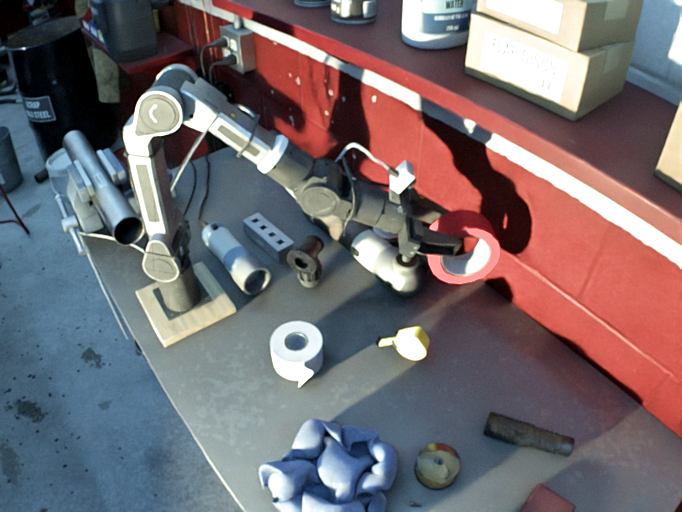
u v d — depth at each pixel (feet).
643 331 2.260
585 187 2.235
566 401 2.488
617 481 2.116
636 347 2.334
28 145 10.561
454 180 2.981
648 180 1.256
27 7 9.306
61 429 5.419
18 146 10.569
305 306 3.020
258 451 2.335
